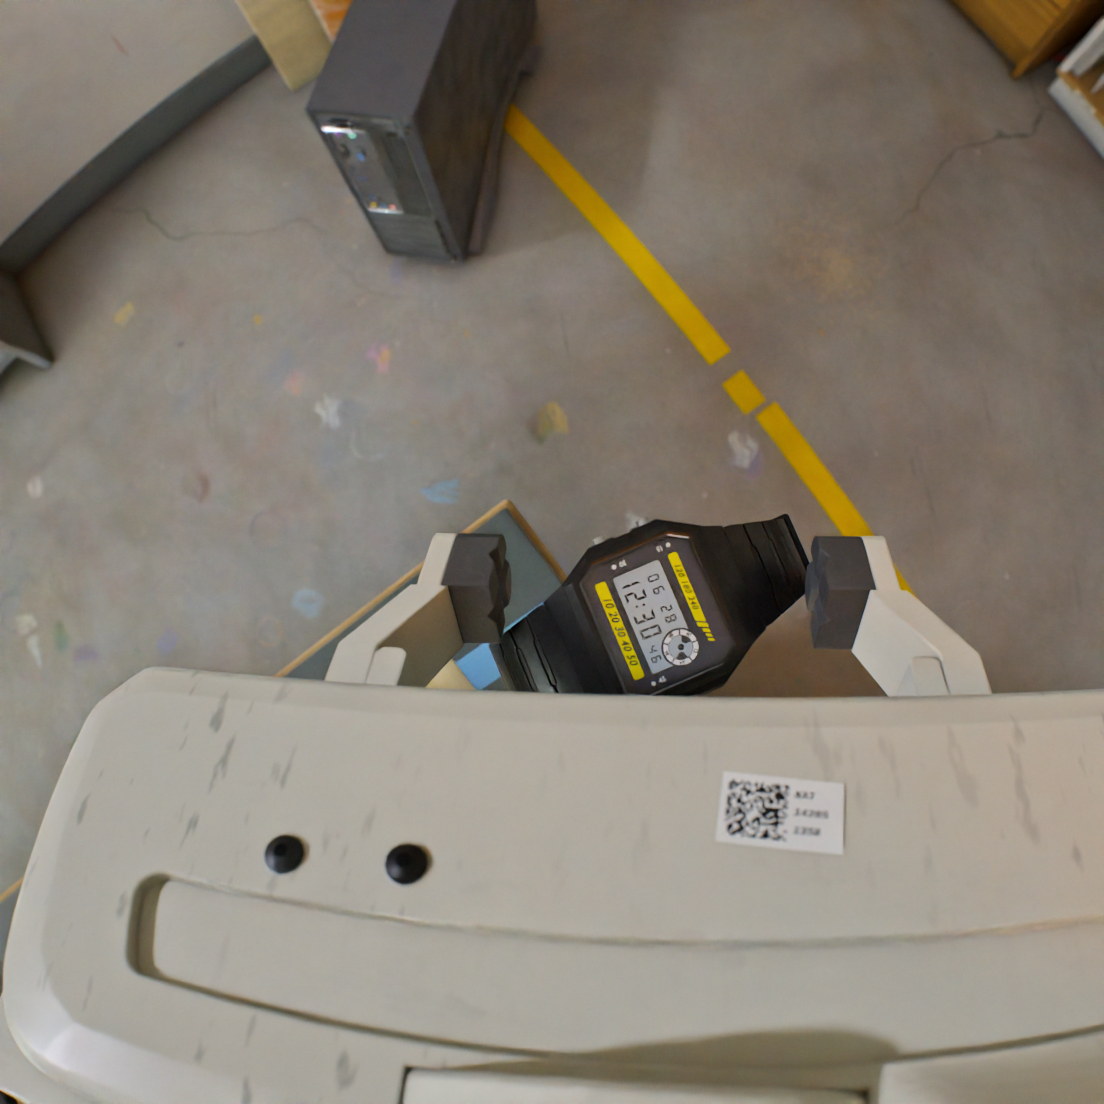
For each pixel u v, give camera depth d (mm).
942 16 1286
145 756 107
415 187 1008
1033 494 1227
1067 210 1252
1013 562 1223
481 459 1271
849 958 78
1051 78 1268
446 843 94
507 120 1304
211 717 112
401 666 127
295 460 1285
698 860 88
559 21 1314
